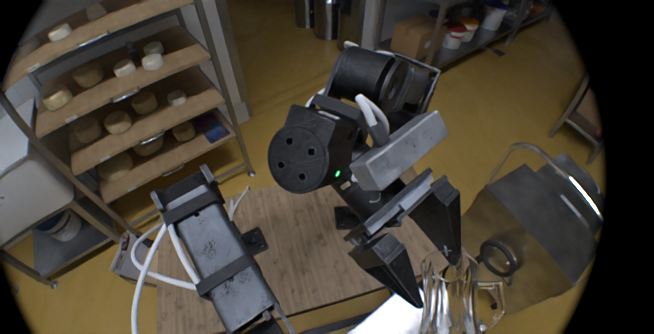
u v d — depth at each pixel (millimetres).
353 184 272
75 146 1291
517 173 1101
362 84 260
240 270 284
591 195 1295
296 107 217
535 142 1988
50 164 1138
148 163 1533
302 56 2949
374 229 245
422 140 212
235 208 841
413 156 208
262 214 822
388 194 261
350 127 231
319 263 719
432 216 284
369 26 2471
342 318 1352
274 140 231
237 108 2217
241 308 263
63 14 1158
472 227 1230
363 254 262
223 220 319
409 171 885
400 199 254
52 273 1428
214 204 327
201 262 293
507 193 1044
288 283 692
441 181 266
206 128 1680
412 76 305
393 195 261
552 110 2214
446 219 268
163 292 693
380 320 569
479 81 2511
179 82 1565
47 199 1131
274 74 2761
